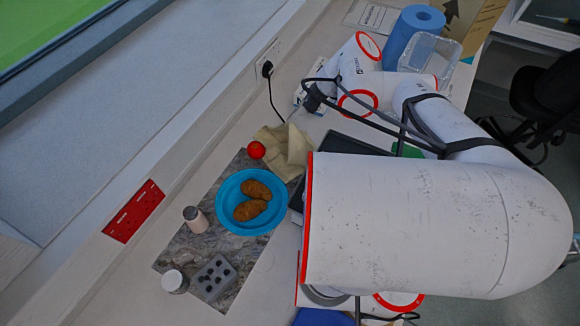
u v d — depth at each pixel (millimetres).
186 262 808
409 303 551
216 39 921
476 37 1175
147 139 711
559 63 1320
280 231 859
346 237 201
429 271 204
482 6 1039
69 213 608
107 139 711
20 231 588
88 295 746
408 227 199
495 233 197
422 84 507
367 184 211
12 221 599
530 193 211
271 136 1042
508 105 2337
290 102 1135
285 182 936
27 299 525
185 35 931
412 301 553
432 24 1073
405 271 205
